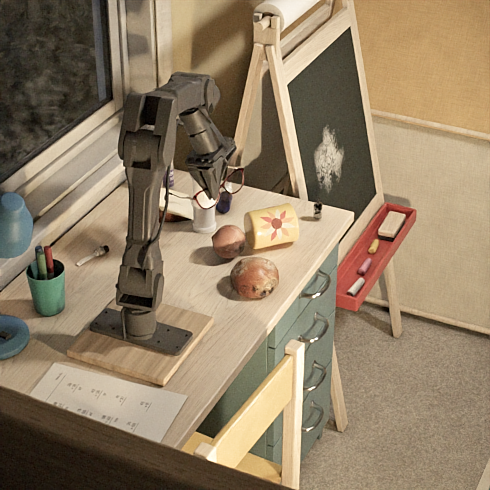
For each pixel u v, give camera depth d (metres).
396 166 3.099
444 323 3.337
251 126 2.630
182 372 2.024
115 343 2.070
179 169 2.935
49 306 2.152
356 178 2.900
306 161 2.613
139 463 0.555
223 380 2.004
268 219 2.330
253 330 2.131
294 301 2.354
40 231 2.304
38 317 2.166
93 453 0.564
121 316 2.039
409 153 3.059
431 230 3.158
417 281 3.276
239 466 2.229
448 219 3.112
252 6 3.108
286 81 2.483
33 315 2.171
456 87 2.959
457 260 3.170
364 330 3.311
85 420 0.582
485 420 2.960
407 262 3.256
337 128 2.767
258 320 2.158
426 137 3.009
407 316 3.369
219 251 2.307
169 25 2.645
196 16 2.801
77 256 2.351
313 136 2.640
